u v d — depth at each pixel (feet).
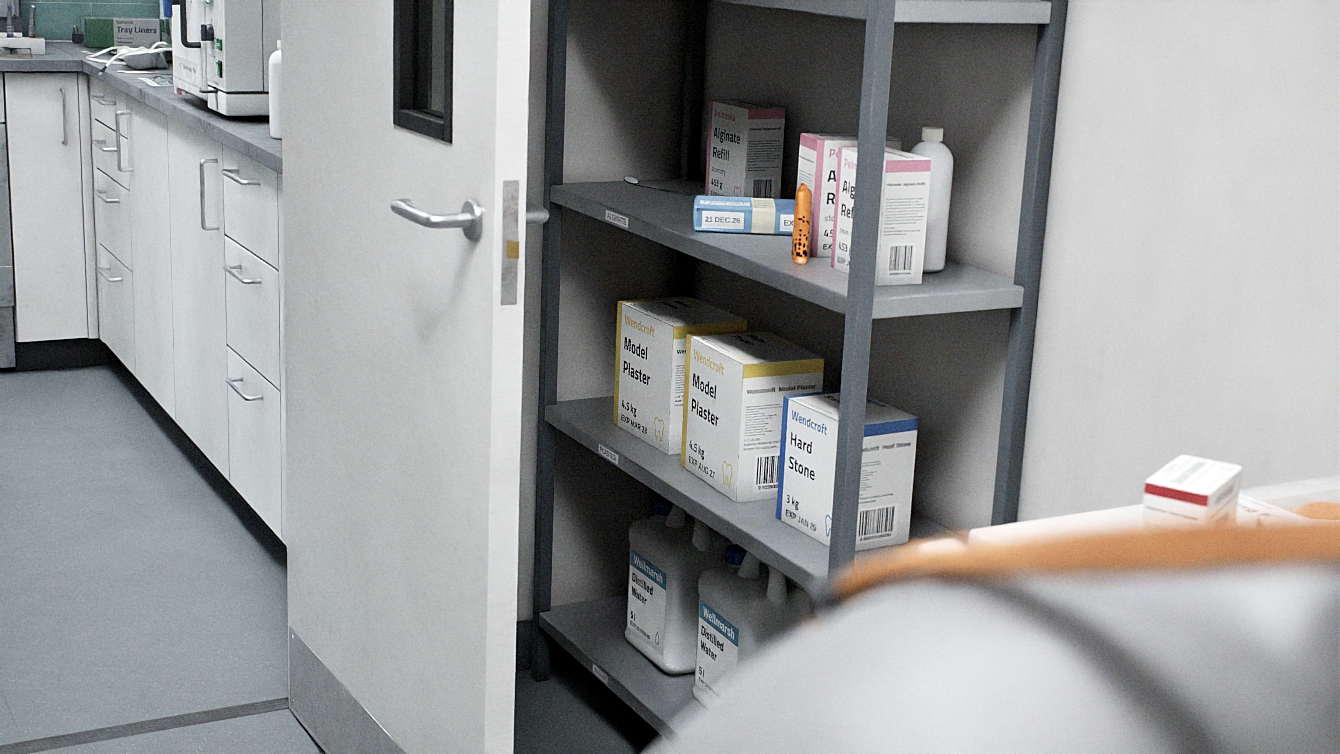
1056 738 0.967
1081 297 7.855
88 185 17.269
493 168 7.406
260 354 12.455
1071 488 8.018
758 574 9.599
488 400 7.665
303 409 9.840
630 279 10.986
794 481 8.713
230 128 12.648
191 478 14.661
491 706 8.016
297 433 9.969
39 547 13.016
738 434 9.003
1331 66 6.561
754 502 9.104
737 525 8.754
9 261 17.103
